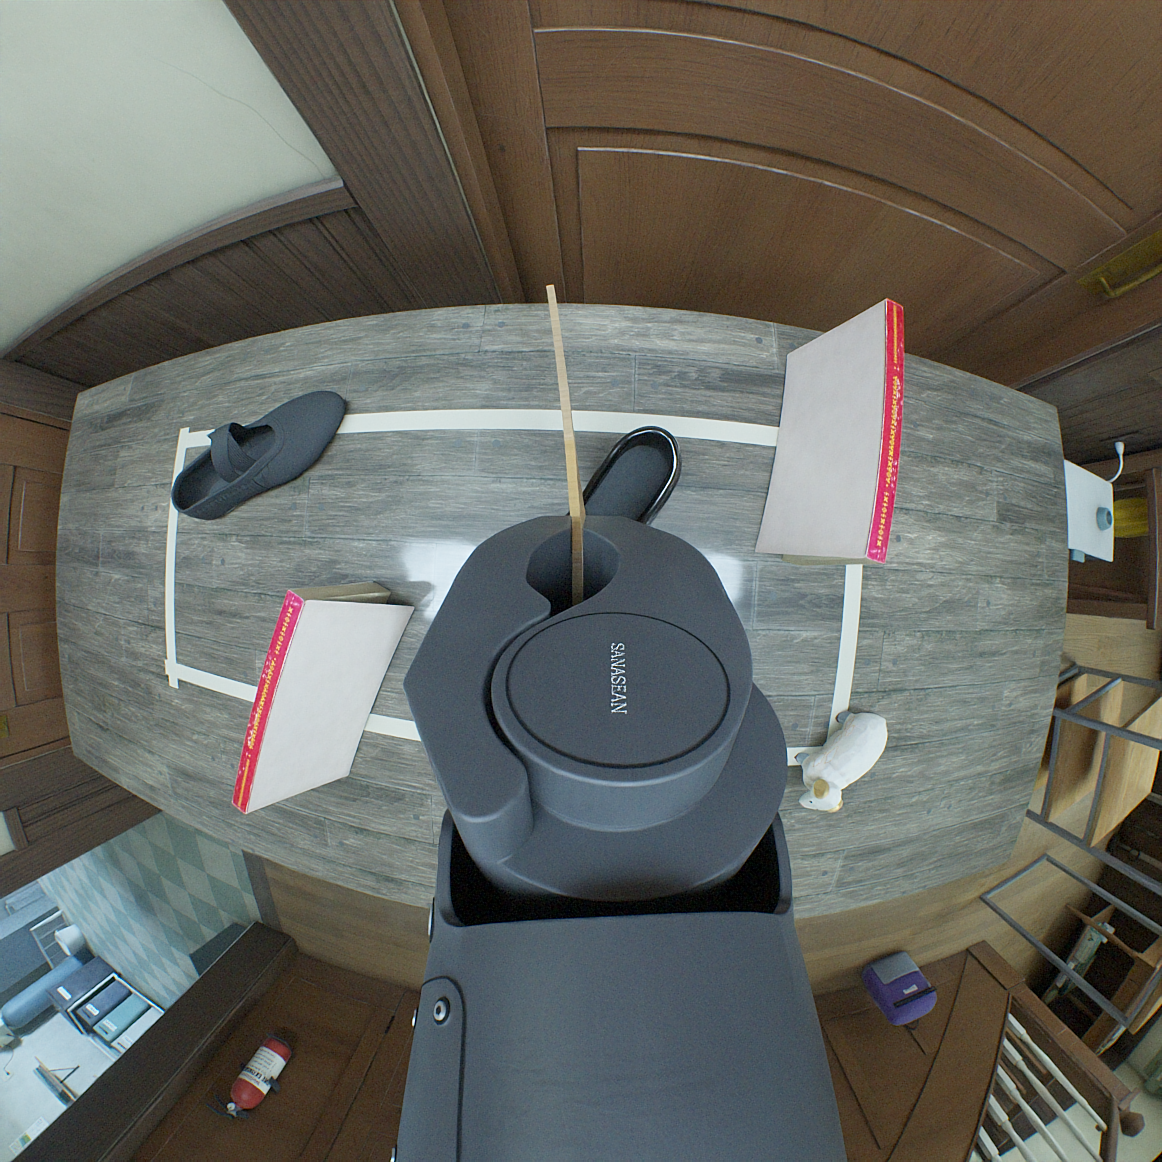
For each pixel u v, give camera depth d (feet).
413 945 3.896
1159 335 0.621
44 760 1.491
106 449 1.451
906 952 3.559
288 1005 3.029
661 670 0.233
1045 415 1.223
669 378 1.315
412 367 1.358
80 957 4.014
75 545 1.462
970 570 1.250
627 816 0.182
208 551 1.397
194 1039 1.813
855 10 0.369
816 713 1.280
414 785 1.344
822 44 0.510
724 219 1.323
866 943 3.608
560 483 1.329
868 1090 1.913
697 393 1.310
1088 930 2.588
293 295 1.498
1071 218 0.612
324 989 3.490
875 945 3.598
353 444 1.365
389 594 1.349
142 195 0.697
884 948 3.587
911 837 1.246
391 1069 2.576
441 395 1.351
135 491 1.430
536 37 0.620
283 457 1.265
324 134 0.704
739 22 0.516
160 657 1.412
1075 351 1.103
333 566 1.364
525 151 1.058
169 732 1.409
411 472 1.353
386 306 1.696
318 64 0.483
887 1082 1.924
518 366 1.339
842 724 1.273
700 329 1.311
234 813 1.387
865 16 0.374
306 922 3.973
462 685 0.222
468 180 1.018
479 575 0.328
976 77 0.383
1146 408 1.081
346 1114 1.824
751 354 1.302
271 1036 2.316
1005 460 1.241
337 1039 2.782
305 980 3.517
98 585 1.444
